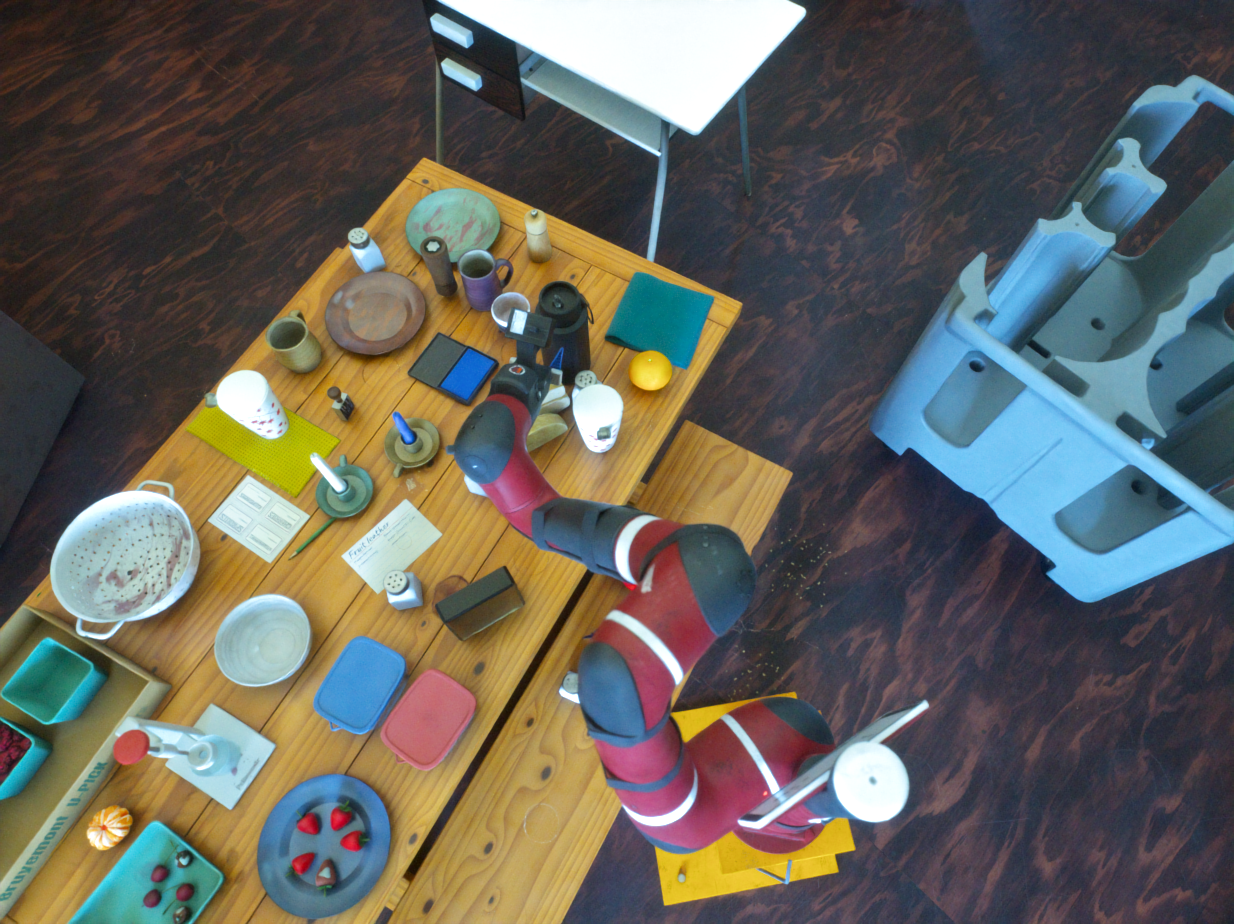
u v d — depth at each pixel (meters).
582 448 1.484
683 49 1.895
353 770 1.257
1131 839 1.908
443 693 1.237
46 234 2.598
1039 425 1.663
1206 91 1.809
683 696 2.032
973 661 2.074
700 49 1.896
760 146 2.781
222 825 1.223
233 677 1.249
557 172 2.725
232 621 1.295
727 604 0.831
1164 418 1.997
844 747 1.032
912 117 2.844
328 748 1.269
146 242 2.589
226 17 3.014
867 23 3.036
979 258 1.611
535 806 1.513
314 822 1.205
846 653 2.079
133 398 2.360
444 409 1.514
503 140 2.780
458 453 1.109
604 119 2.038
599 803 1.516
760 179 2.721
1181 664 2.076
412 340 1.575
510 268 1.555
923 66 2.947
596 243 1.675
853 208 2.674
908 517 2.233
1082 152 2.785
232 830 1.221
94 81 2.874
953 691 2.043
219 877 1.190
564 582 1.382
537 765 1.542
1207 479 1.746
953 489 2.268
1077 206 1.665
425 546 1.404
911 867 1.880
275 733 1.278
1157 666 2.074
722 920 1.833
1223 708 2.033
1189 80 1.809
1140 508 1.899
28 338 2.119
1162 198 2.705
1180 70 2.952
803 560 2.179
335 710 1.225
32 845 1.158
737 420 2.350
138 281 2.528
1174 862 1.889
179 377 2.390
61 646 1.258
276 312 2.486
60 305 2.489
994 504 1.965
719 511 1.756
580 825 1.501
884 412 2.055
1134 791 1.951
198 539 1.330
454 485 1.452
